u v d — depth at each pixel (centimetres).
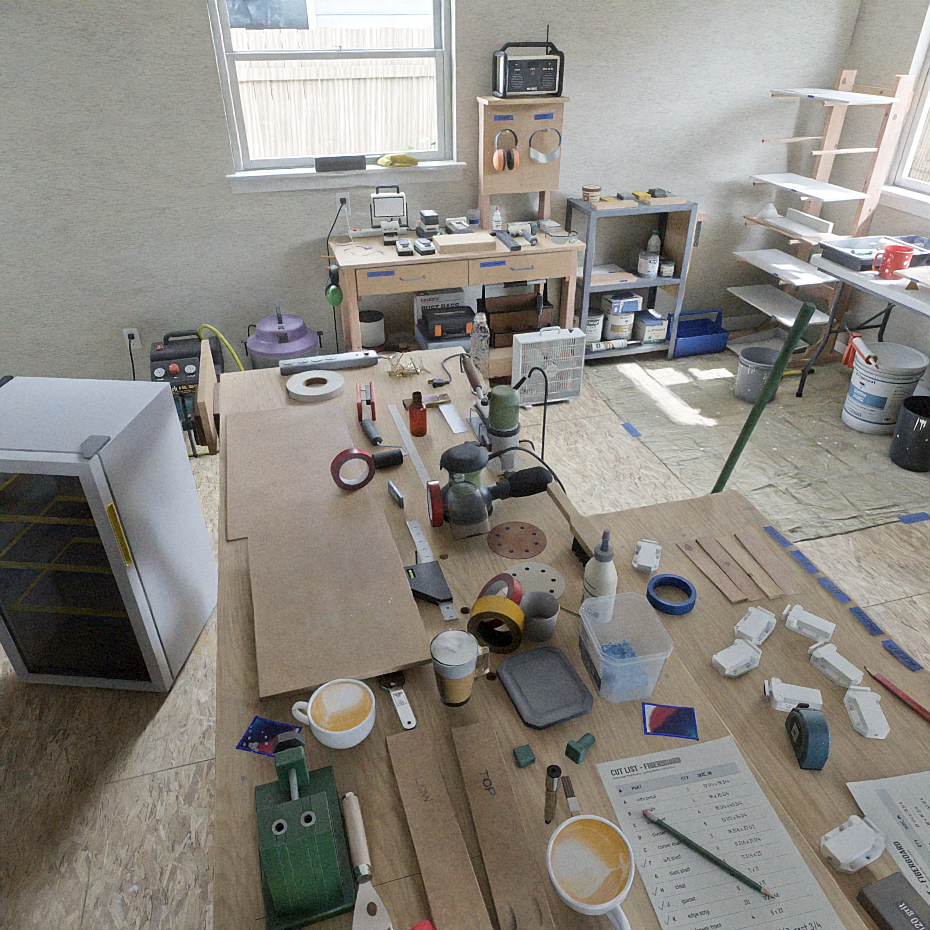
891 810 105.0
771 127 406.2
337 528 146.1
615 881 84.6
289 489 163.8
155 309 366.3
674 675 118.7
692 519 164.6
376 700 114.5
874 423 352.0
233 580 138.5
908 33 358.9
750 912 87.6
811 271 402.9
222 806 99.4
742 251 443.7
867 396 348.0
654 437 353.3
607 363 426.7
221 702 114.2
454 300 394.9
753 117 400.2
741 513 166.6
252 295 375.9
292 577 133.6
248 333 370.5
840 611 139.6
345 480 162.9
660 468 330.0
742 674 126.5
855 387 353.0
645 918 87.1
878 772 110.3
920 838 101.5
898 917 90.5
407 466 172.8
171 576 219.3
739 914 87.4
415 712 112.5
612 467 330.8
